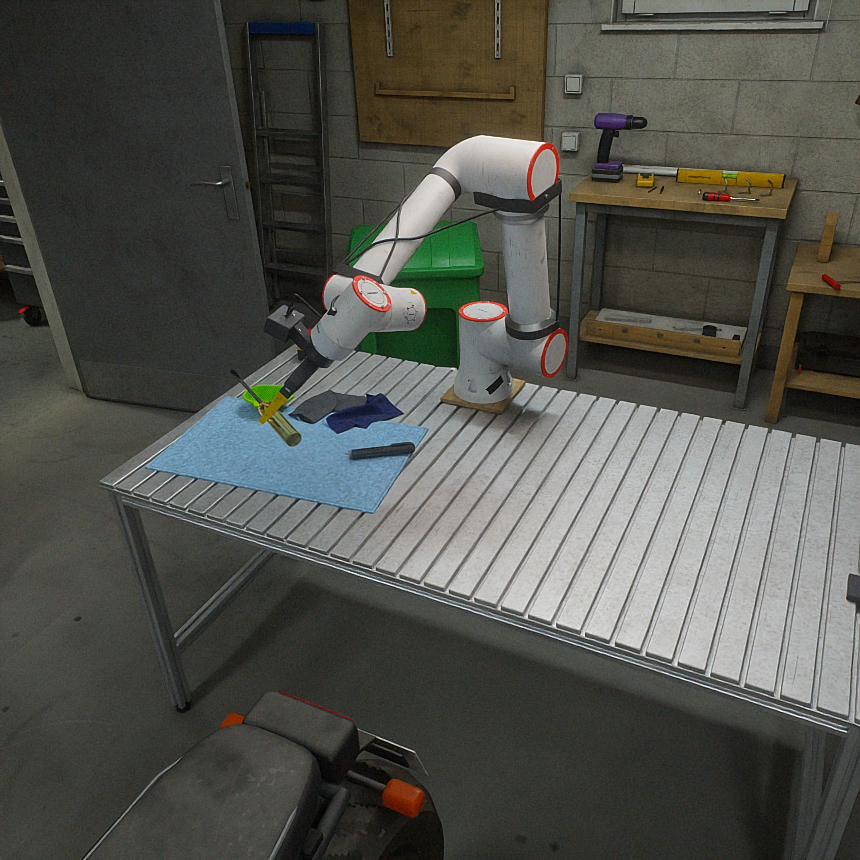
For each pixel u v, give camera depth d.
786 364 3.120
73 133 2.991
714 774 1.930
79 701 2.194
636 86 3.317
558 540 1.526
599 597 1.408
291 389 1.422
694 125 3.294
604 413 1.920
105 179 3.050
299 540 1.557
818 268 3.060
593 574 1.442
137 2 2.665
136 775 1.991
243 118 4.215
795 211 3.287
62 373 3.909
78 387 3.727
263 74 4.039
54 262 3.331
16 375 3.910
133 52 2.758
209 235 3.035
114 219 3.131
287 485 1.710
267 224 4.256
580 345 3.946
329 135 4.042
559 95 3.466
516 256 1.672
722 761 1.958
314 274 4.242
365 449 1.781
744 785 1.903
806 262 3.119
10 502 3.005
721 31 3.096
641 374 3.663
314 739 1.028
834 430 3.197
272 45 3.941
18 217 3.355
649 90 3.303
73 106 2.934
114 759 2.033
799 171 3.211
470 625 2.372
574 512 1.597
